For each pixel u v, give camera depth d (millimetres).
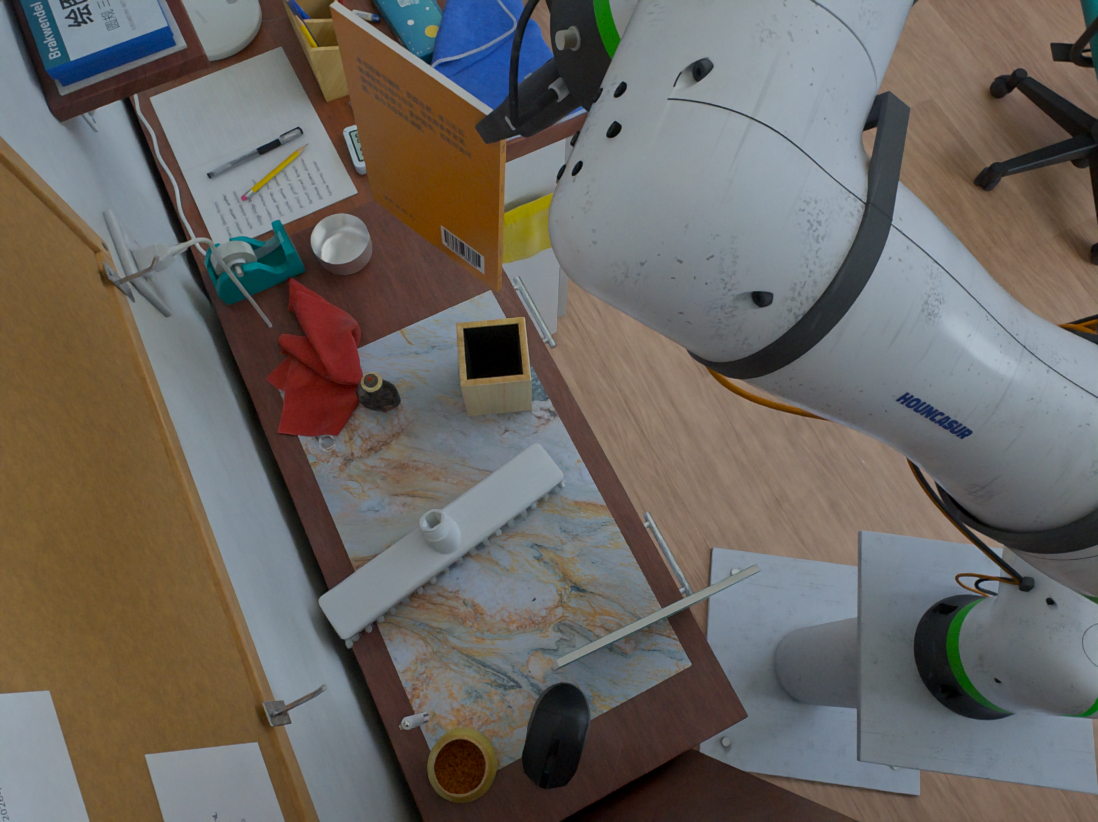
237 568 674
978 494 381
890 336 298
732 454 1762
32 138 668
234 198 1097
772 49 264
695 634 882
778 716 1573
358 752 780
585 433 958
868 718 979
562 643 877
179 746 401
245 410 1011
